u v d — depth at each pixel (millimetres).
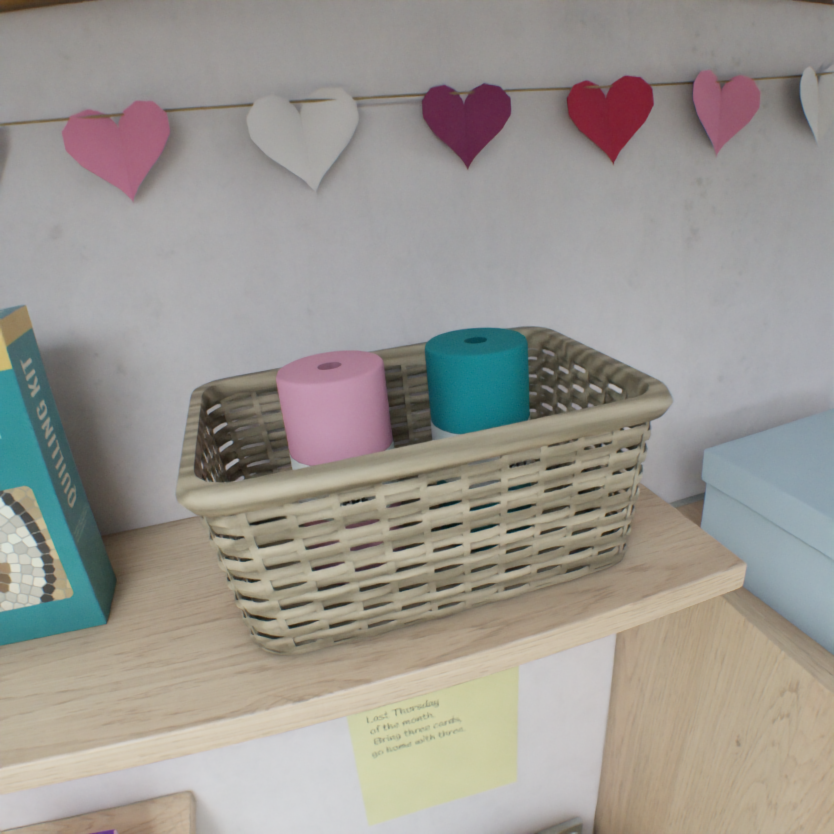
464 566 370
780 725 477
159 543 496
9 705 335
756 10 512
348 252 495
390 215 494
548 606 385
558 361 495
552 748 812
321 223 481
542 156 510
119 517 520
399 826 785
